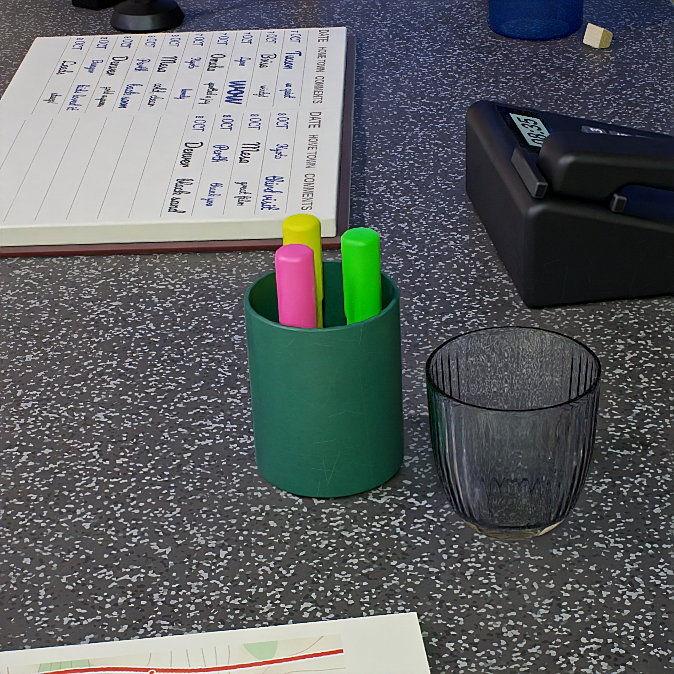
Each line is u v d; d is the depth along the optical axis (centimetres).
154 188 119.7
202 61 145.1
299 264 82.2
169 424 94.6
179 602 80.0
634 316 103.7
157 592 80.8
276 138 127.2
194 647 76.1
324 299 90.2
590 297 104.9
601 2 160.4
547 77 142.5
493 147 110.8
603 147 102.7
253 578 81.4
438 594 79.7
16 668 75.3
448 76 143.8
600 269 104.0
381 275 87.7
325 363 83.3
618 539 83.0
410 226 116.9
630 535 83.3
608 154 102.0
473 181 117.4
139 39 151.2
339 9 162.0
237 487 88.6
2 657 76.0
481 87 141.0
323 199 116.6
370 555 82.7
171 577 81.8
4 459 92.0
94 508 87.4
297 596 80.0
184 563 82.8
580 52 147.9
